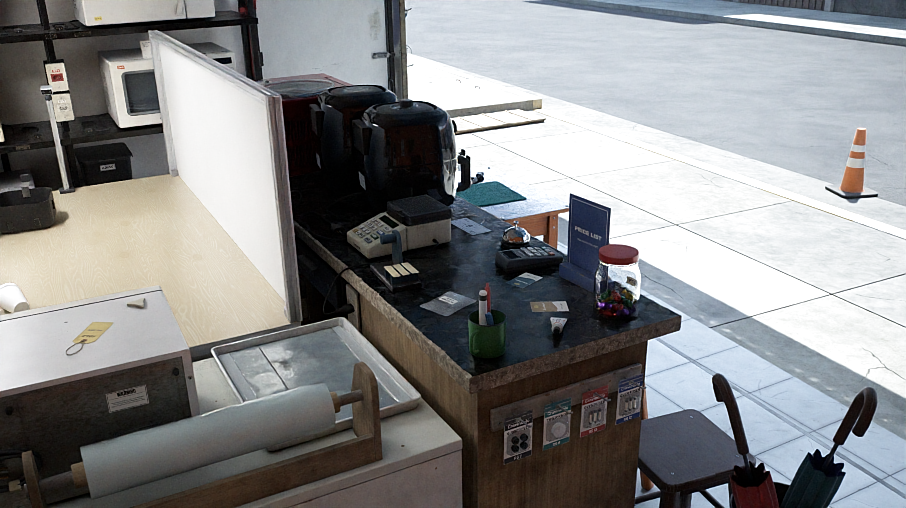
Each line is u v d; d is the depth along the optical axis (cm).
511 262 212.3
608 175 637.2
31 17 374.7
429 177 249.2
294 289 225.3
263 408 151.8
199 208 324.1
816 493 198.4
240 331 224.4
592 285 200.3
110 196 341.4
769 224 528.2
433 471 169.6
